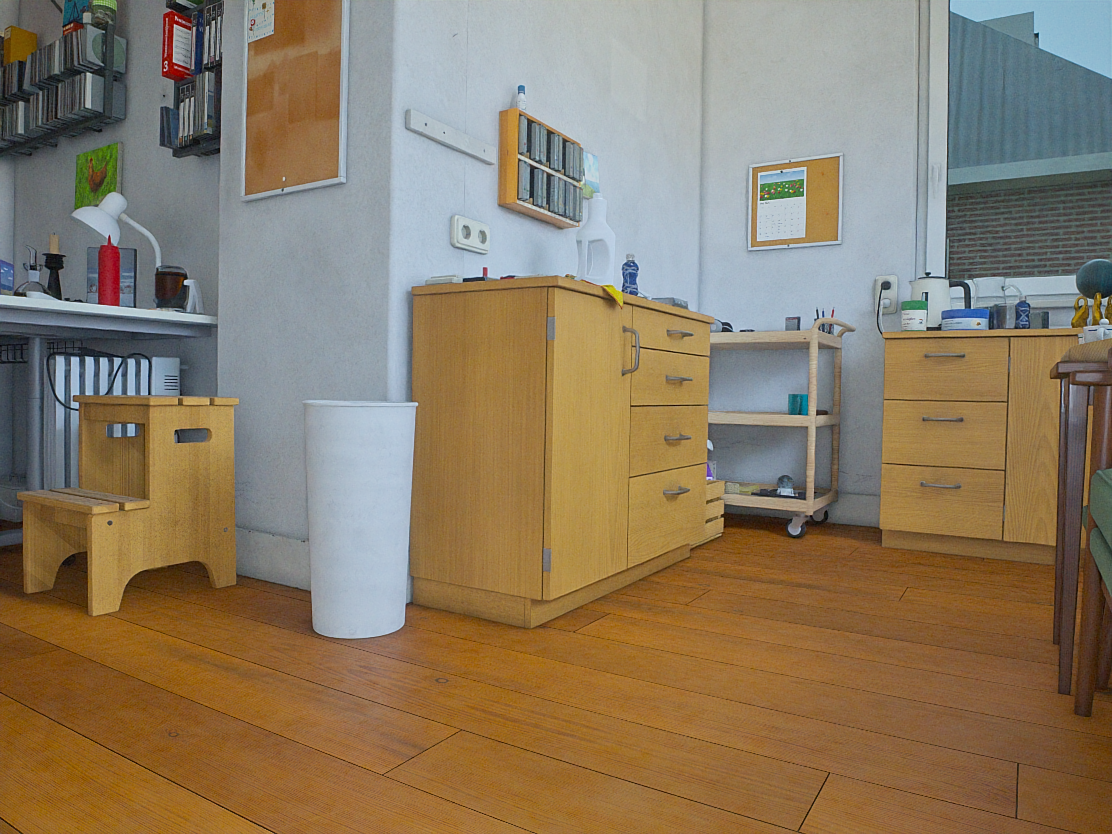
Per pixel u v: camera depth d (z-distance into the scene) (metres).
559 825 0.929
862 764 1.094
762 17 3.352
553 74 2.423
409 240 1.889
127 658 1.461
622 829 0.923
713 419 2.993
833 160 3.196
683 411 2.298
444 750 1.121
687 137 3.365
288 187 2.011
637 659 1.527
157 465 1.843
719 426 3.488
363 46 1.885
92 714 1.204
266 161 2.066
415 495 1.879
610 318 1.884
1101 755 1.118
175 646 1.539
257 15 2.080
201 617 1.739
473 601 1.795
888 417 2.657
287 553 2.030
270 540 2.066
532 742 1.153
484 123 2.129
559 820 0.940
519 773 1.057
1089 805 0.976
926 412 2.593
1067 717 1.256
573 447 1.750
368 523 1.607
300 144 1.993
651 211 3.070
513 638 1.645
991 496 2.492
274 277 2.069
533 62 2.325
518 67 2.259
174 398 1.860
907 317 2.652
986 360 2.494
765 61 3.349
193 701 1.272
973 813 0.960
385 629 1.646
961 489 2.539
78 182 2.884
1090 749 1.138
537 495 1.692
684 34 3.308
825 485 3.244
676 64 3.243
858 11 3.140
